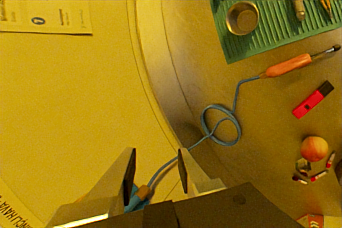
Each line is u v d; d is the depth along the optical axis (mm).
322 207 448
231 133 361
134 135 145
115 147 101
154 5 262
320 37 356
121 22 164
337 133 394
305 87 366
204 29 322
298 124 377
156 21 270
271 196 409
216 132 357
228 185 334
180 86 330
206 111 347
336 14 349
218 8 317
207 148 341
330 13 333
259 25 330
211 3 313
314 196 429
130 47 186
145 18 229
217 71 339
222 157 368
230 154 369
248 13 320
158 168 162
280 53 350
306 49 356
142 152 146
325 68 366
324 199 438
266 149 378
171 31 309
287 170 395
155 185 135
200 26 320
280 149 382
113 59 140
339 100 380
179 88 322
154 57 250
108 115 108
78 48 77
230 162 373
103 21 122
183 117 299
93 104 89
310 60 333
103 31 122
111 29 139
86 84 84
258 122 365
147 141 168
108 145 91
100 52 114
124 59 167
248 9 314
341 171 368
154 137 190
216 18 319
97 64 107
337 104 381
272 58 350
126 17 177
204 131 337
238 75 346
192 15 313
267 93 358
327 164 393
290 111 370
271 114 366
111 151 92
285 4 334
